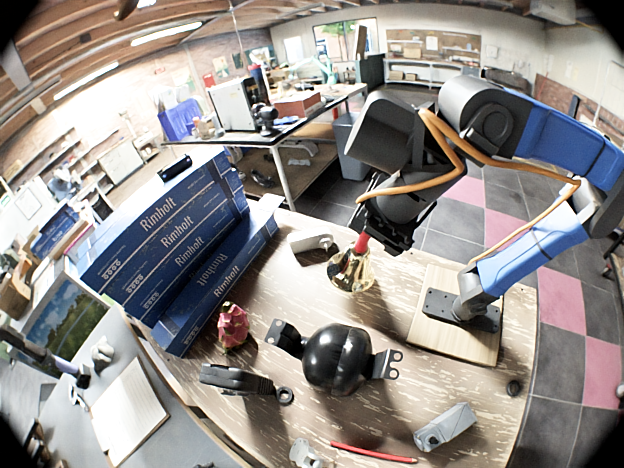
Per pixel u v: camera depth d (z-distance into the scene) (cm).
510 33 275.6
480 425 25.0
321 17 518.4
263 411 36.1
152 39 266.9
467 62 414.6
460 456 22.0
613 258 72.6
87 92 273.7
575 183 12.4
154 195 46.0
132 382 39.6
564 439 33.3
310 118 161.7
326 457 28.1
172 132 201.6
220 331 44.2
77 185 208.0
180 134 202.6
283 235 70.9
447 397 31.4
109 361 43.6
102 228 42.1
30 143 196.4
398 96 452.3
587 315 73.4
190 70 476.5
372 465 25.5
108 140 369.5
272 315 52.2
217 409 36.7
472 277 33.4
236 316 44.6
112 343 48.8
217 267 56.2
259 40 614.4
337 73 649.2
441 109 17.5
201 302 49.5
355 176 217.2
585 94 131.3
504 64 350.8
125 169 398.4
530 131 11.5
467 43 373.2
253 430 33.2
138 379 40.4
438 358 37.5
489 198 171.2
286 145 241.6
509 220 148.8
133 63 335.5
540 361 73.1
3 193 119.0
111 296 37.9
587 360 55.5
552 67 227.2
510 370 30.2
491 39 323.5
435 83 477.9
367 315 48.1
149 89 406.2
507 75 338.7
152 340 50.2
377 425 31.1
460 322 39.7
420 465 23.2
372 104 15.8
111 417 31.4
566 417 41.9
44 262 103.1
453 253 141.1
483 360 33.3
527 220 143.8
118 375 40.9
